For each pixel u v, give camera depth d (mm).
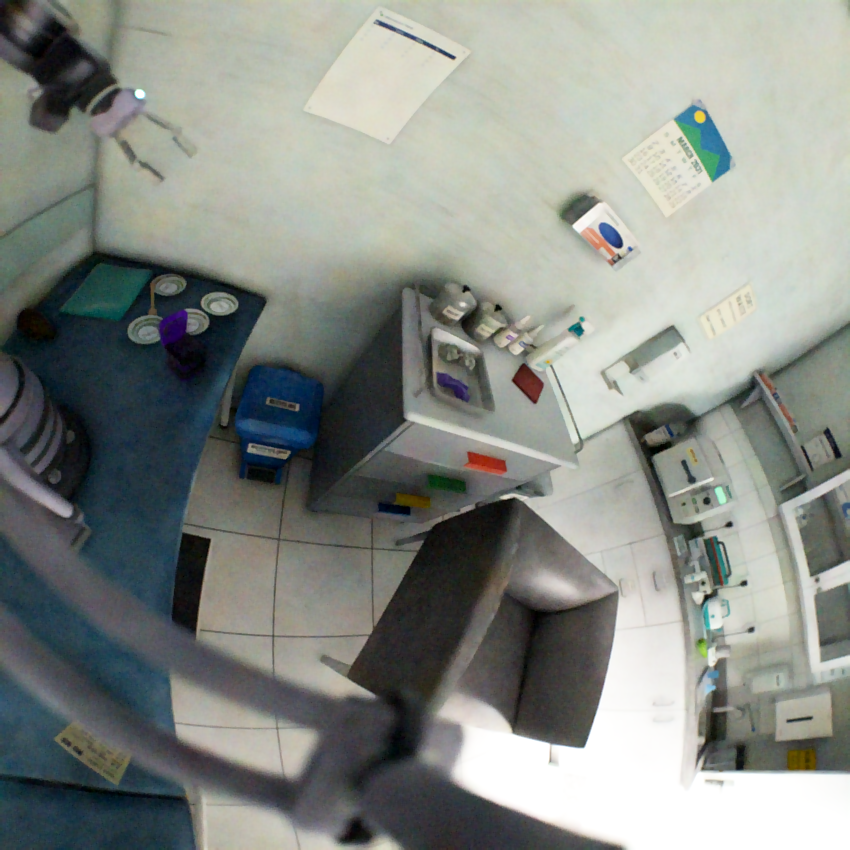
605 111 335
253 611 917
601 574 968
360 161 488
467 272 781
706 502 1078
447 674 514
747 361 1064
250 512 1098
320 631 1009
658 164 423
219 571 922
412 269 767
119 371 449
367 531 1347
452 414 610
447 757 74
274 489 1202
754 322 838
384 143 453
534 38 201
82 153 208
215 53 165
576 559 929
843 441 707
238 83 250
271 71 246
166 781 151
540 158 479
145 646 59
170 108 243
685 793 432
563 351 907
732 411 1355
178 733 493
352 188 547
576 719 623
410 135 440
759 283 665
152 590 341
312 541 1186
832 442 713
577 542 1562
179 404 509
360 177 524
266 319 871
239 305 699
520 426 736
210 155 392
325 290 805
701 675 804
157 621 69
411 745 68
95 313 435
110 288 478
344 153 465
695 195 467
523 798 843
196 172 419
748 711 614
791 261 526
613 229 589
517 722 747
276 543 1098
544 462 823
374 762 62
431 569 906
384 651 709
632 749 758
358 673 700
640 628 1094
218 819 310
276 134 392
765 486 1098
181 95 225
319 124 392
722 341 967
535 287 824
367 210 603
